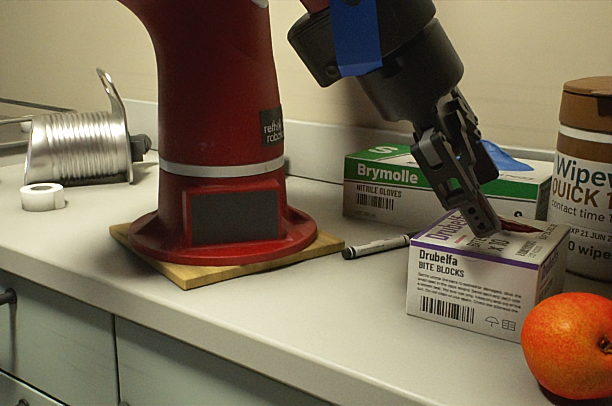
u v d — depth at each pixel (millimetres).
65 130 950
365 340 531
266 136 668
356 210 844
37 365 791
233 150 653
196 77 641
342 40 482
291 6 1006
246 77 649
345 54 488
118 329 675
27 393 821
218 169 656
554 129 819
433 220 785
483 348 522
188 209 652
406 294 618
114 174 1002
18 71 1477
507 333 532
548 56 804
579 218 649
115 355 693
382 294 618
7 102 1451
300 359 514
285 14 1016
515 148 833
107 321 683
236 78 645
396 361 500
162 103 673
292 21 1011
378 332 545
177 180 672
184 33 643
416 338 536
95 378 722
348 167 835
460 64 511
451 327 555
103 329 691
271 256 663
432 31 491
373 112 964
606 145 617
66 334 737
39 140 934
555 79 805
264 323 559
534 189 710
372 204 828
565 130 658
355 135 968
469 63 862
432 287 557
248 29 645
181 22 643
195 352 610
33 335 780
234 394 590
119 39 1256
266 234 681
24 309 778
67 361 749
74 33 1330
